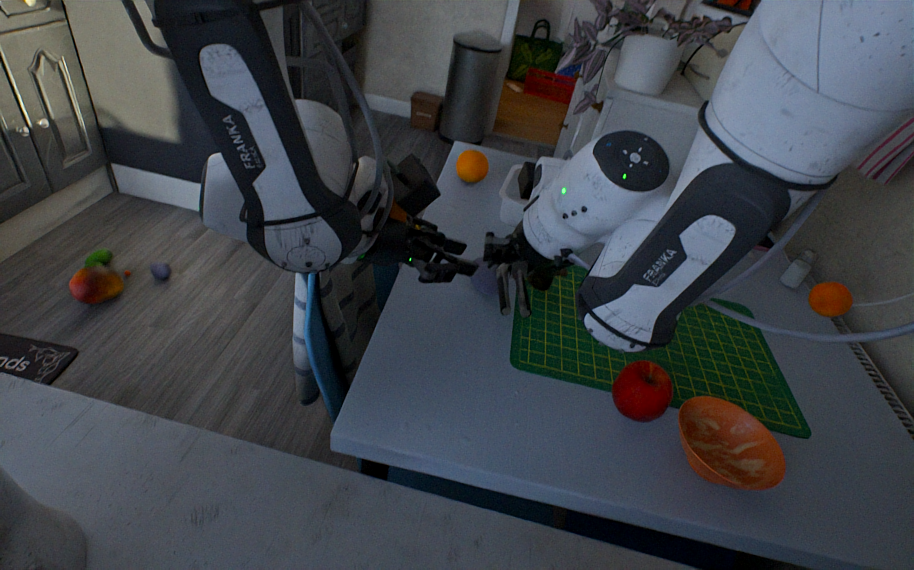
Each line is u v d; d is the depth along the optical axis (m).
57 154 1.771
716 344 0.820
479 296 0.816
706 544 0.948
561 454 0.604
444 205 1.032
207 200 0.480
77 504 0.489
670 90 1.307
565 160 0.615
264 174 0.365
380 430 0.587
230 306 1.709
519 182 0.677
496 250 0.723
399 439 0.582
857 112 0.264
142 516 0.491
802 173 0.297
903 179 1.000
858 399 0.778
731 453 0.633
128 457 0.534
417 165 0.576
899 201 0.997
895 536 0.595
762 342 0.846
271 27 0.312
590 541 0.549
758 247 1.113
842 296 0.824
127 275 1.730
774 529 0.574
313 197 0.391
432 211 1.004
